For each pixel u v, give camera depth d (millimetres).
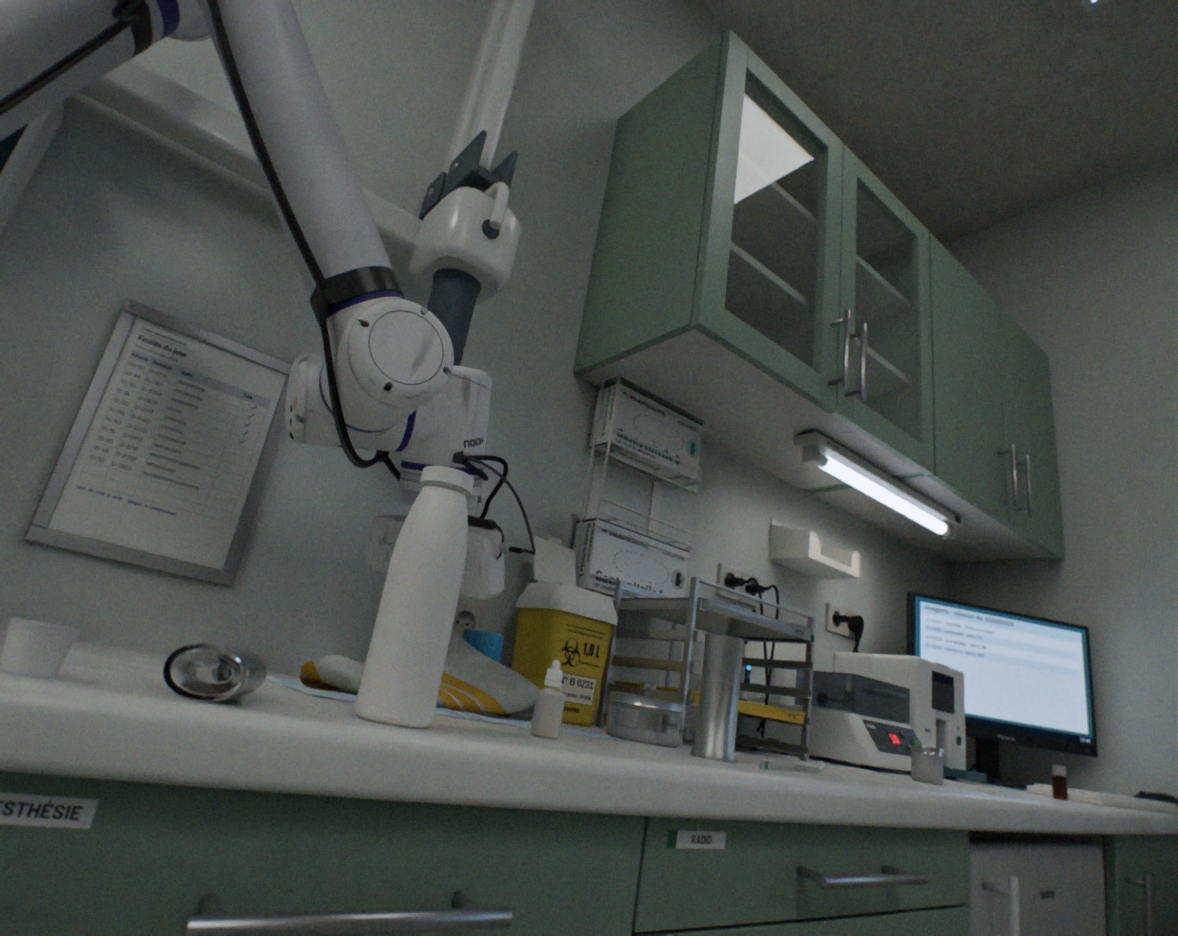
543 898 493
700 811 560
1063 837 1259
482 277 963
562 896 503
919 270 1634
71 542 802
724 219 1174
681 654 1388
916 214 2467
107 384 853
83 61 694
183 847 367
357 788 400
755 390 1277
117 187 906
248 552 929
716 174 1183
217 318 957
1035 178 2219
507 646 1148
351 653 990
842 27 1861
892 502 1560
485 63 1234
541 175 1382
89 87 852
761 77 1338
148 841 358
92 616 810
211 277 961
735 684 747
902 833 785
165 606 858
